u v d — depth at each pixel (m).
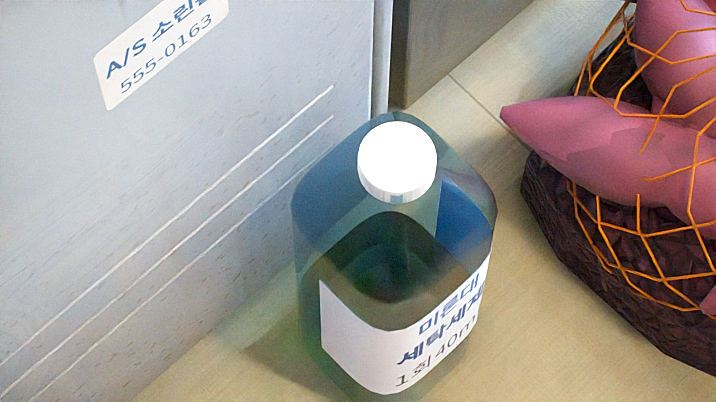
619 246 1.220
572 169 1.176
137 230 1.015
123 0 0.809
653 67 1.178
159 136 0.944
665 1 1.183
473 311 1.179
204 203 1.060
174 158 0.979
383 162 1.000
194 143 0.985
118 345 1.127
